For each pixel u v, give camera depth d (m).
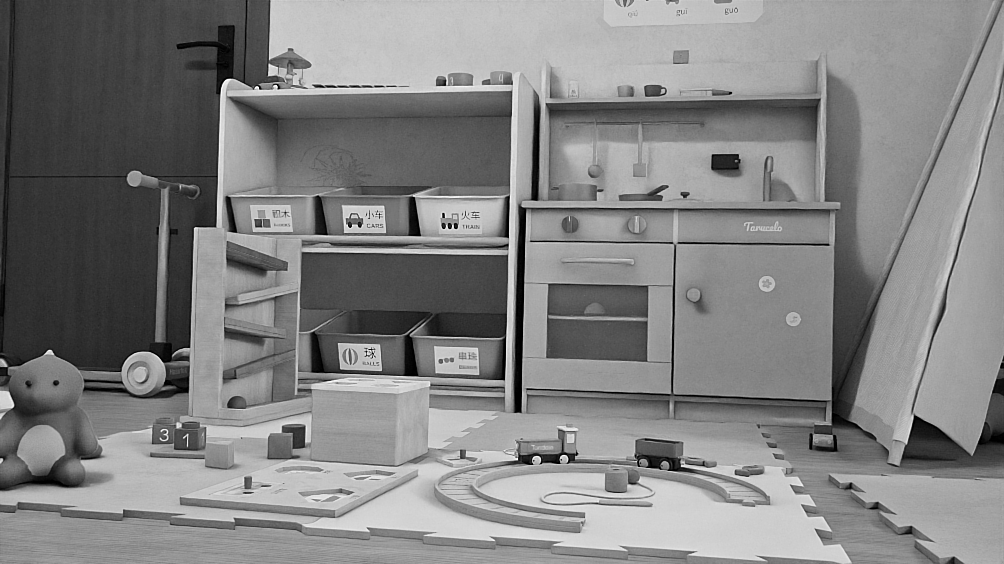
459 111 2.580
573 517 1.149
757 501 1.279
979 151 1.779
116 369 2.648
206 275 1.942
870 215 2.460
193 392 1.943
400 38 2.717
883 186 2.456
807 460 1.727
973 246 1.750
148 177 2.522
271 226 2.448
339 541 1.071
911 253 2.151
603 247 2.277
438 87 2.349
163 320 2.608
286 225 2.439
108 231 2.879
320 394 1.538
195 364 1.943
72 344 2.893
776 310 2.196
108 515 1.144
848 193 2.472
